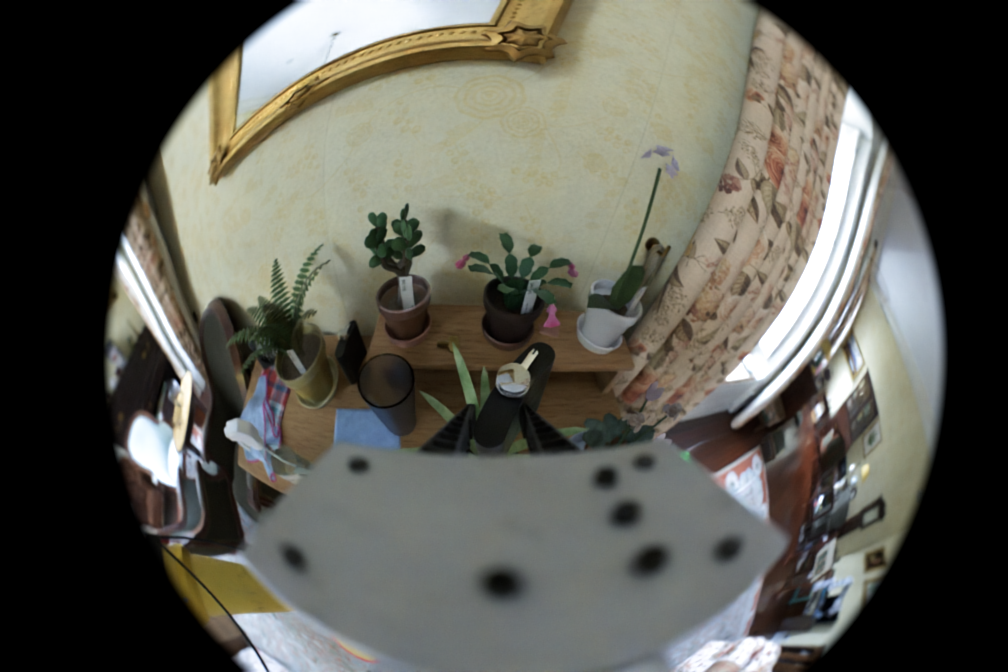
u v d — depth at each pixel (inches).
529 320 15.82
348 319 20.63
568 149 12.02
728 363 21.20
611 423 15.76
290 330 11.16
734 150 6.33
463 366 12.94
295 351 12.56
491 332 17.63
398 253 12.42
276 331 9.98
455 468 2.50
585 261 19.61
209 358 10.43
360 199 12.20
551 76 7.06
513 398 7.05
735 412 65.02
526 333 17.94
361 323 21.40
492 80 7.16
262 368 15.70
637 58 4.05
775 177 5.09
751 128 3.43
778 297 13.52
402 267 13.01
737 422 58.39
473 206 14.92
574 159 12.64
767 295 13.32
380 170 10.98
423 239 16.25
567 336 19.99
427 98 7.43
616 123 10.02
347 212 12.60
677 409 11.96
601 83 7.21
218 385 13.35
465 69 5.95
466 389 12.79
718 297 14.31
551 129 10.75
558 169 13.26
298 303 11.99
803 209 5.29
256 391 13.63
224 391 15.13
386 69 3.38
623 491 2.06
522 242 17.76
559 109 9.44
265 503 11.71
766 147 3.72
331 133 6.53
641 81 6.21
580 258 19.34
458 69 5.83
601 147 11.78
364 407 17.65
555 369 18.39
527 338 17.95
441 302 21.25
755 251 10.70
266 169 4.64
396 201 13.30
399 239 10.46
